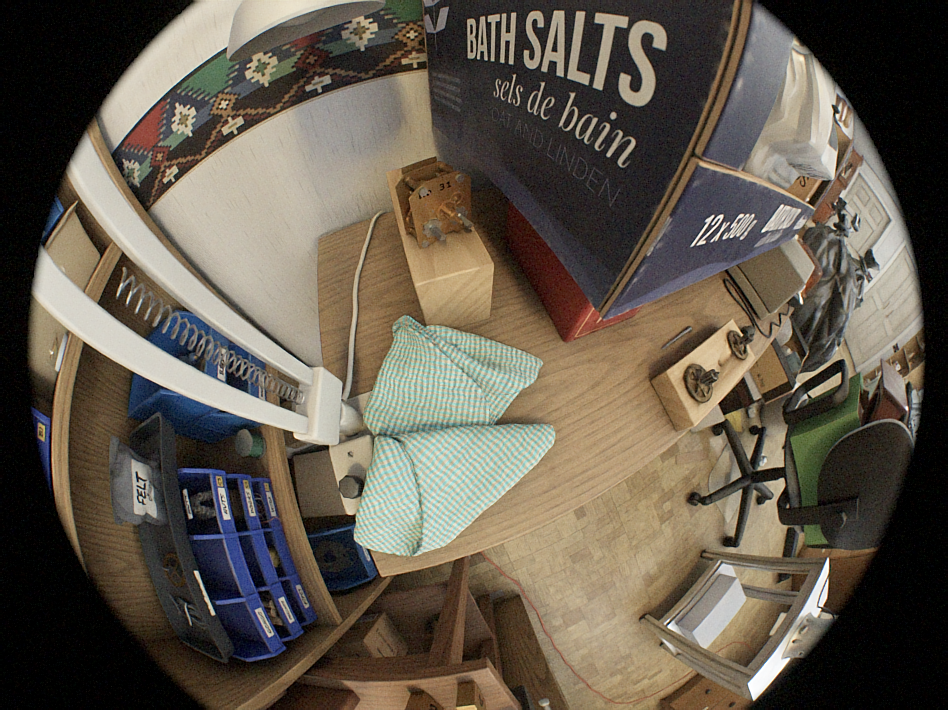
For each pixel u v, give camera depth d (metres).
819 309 0.389
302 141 0.214
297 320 0.481
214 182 0.181
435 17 0.099
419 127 0.266
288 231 0.314
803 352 0.474
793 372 0.422
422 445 0.179
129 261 0.129
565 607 0.611
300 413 0.146
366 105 0.211
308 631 0.208
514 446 0.190
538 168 0.116
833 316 0.328
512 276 0.288
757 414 0.873
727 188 0.054
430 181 0.154
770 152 0.085
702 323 0.267
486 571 0.690
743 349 0.217
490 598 0.618
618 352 0.249
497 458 0.186
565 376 0.238
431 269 0.191
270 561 0.232
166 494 0.128
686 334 0.259
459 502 0.174
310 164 0.247
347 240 0.320
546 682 0.212
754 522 0.629
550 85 0.074
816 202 0.115
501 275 0.288
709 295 0.288
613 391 0.231
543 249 0.226
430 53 0.147
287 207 0.281
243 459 0.358
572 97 0.069
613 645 0.496
